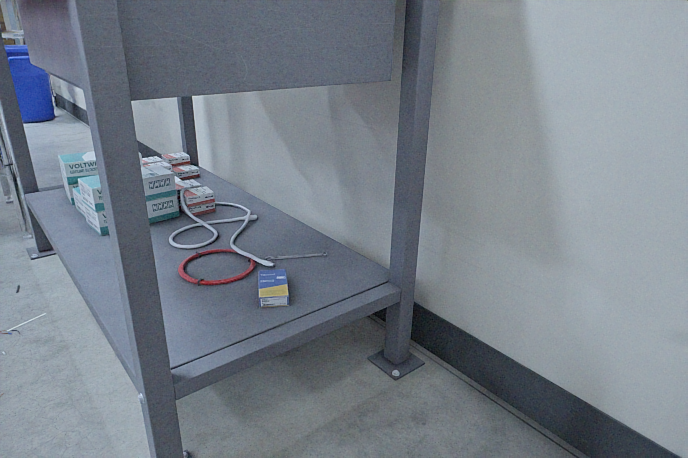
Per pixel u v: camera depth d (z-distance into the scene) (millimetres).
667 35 621
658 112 649
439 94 926
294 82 706
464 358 1031
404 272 962
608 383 794
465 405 960
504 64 807
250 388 992
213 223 1258
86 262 1050
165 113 2097
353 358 1086
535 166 806
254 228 1237
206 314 876
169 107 2043
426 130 870
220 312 883
